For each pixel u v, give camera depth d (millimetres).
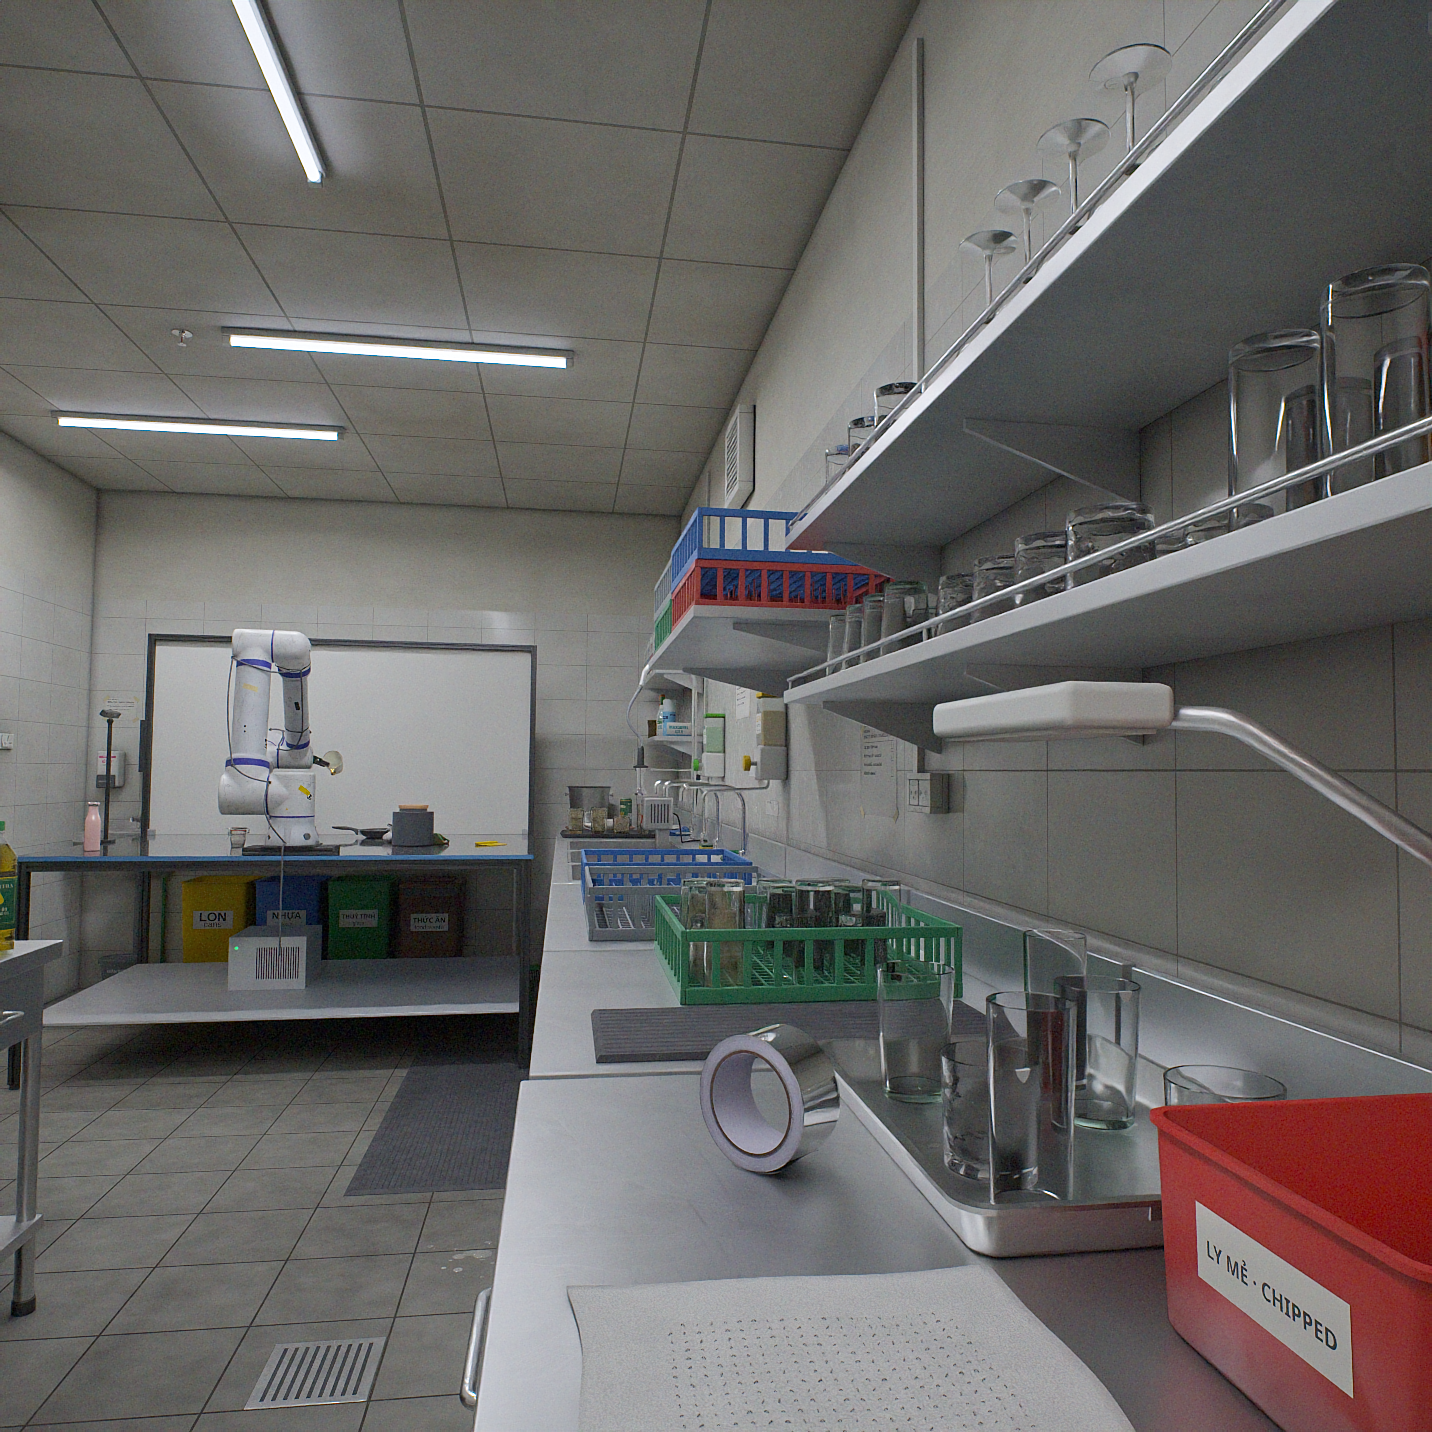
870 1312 583
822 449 2687
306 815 3966
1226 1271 520
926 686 1449
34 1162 2211
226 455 4920
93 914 5448
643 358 3722
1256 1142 597
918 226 1935
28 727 4866
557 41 2096
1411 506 473
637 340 3566
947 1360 537
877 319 2222
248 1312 2215
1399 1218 608
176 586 5589
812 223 2791
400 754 5250
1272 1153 598
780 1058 786
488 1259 2474
